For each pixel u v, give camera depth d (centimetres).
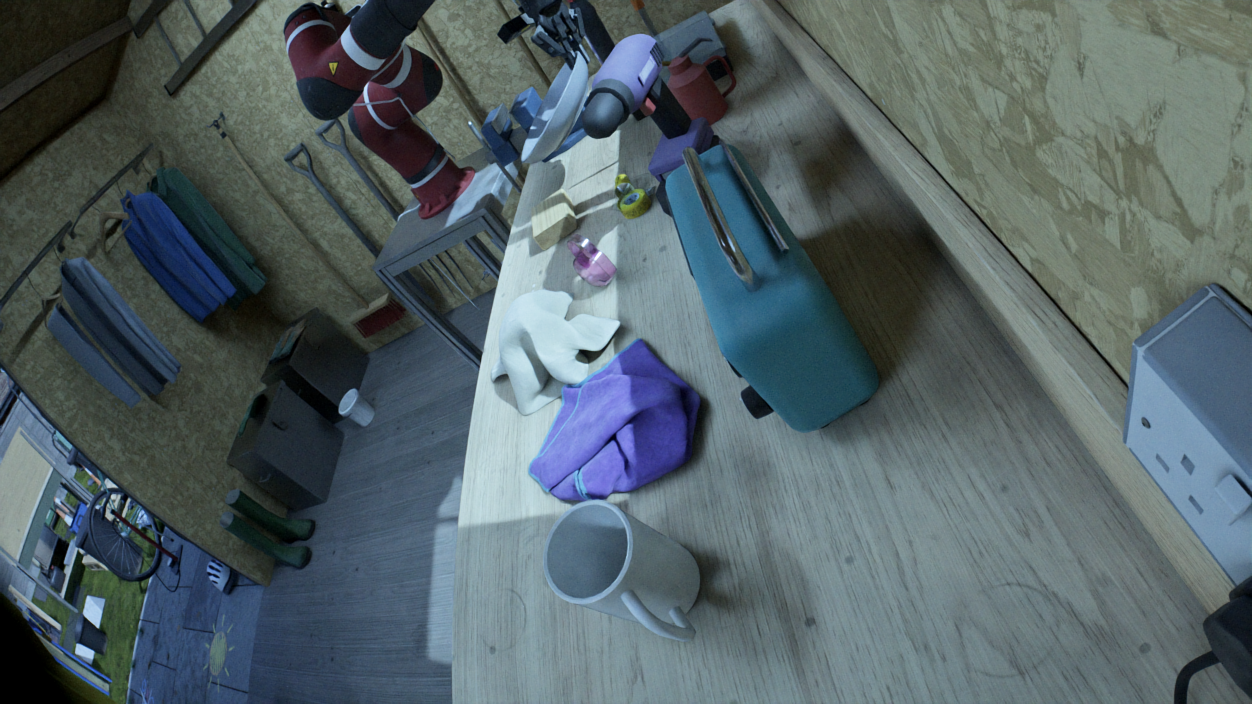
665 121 75.2
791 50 99.3
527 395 54.2
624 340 59.7
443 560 124.3
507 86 211.2
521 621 32.9
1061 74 21.1
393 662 90.1
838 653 27.1
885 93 54.4
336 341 215.8
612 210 83.9
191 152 163.5
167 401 116.1
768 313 35.4
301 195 195.1
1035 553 28.7
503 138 107.7
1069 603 25.0
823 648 27.6
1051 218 28.9
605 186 91.1
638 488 43.0
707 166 52.7
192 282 145.6
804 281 36.7
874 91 59.1
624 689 26.9
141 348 99.1
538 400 55.4
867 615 28.9
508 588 36.0
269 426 146.5
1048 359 33.4
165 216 131.0
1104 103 19.0
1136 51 15.8
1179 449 14.7
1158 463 16.9
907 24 37.2
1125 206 20.6
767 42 114.7
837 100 72.9
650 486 42.9
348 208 206.4
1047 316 33.2
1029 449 35.2
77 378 71.0
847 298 53.9
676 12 220.9
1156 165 17.4
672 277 66.0
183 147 160.7
